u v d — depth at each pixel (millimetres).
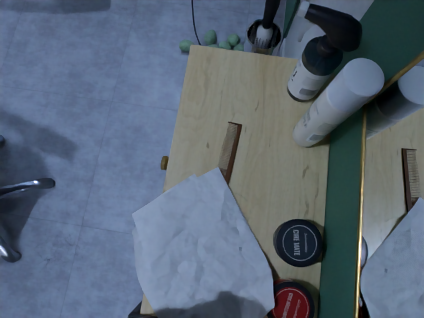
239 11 1585
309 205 544
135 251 551
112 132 1429
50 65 1509
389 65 389
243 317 495
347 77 345
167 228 531
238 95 592
